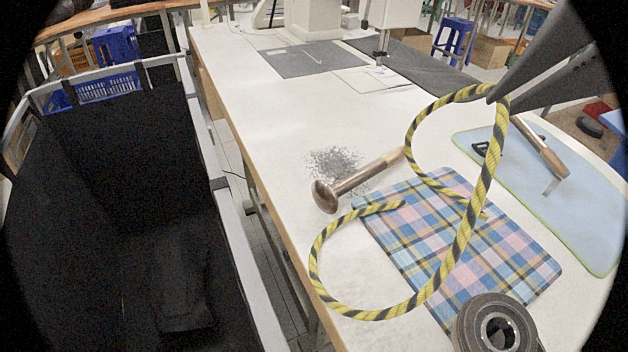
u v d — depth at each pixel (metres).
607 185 0.351
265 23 0.853
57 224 0.599
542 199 0.326
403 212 0.305
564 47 0.124
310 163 0.368
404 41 2.252
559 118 1.636
